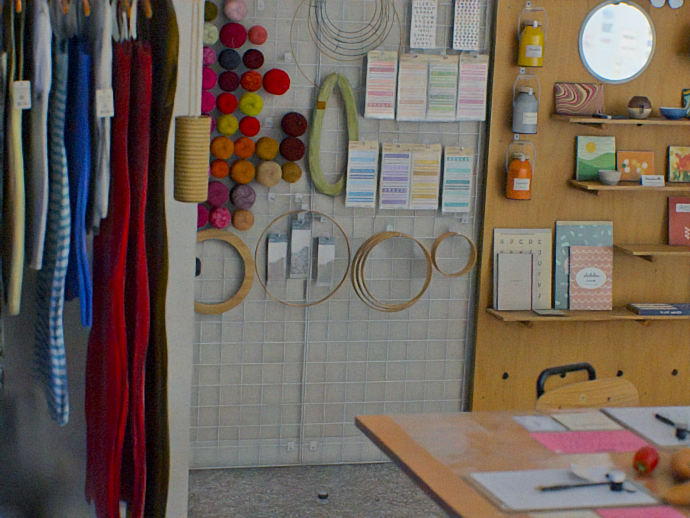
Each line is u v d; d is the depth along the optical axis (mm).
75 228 3835
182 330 4466
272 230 5724
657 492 3235
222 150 5529
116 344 3905
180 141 4038
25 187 4053
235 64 5492
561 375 6109
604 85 5912
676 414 3831
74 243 3970
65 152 4143
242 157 5562
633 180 5969
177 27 3791
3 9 3998
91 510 4486
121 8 4080
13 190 3771
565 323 6040
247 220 5599
